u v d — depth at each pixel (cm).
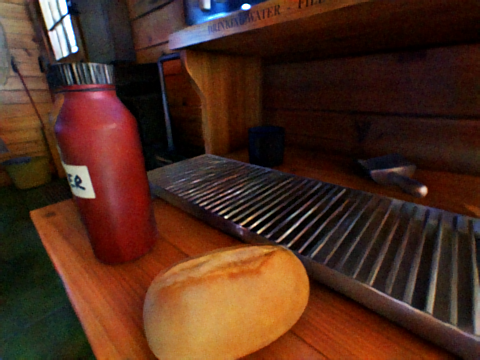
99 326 18.0
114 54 109.4
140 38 108.5
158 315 13.8
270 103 71.0
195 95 93.7
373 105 52.6
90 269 23.9
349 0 24.3
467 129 43.3
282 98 67.7
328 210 32.4
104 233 22.6
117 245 23.3
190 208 32.5
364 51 50.8
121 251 23.7
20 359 82.4
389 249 24.4
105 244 23.1
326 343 16.2
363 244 25.3
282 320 14.4
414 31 38.7
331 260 23.2
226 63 55.8
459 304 18.1
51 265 127.6
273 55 62.5
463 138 44.1
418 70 45.6
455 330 14.4
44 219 33.9
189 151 92.8
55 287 112.9
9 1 215.2
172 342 13.0
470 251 21.2
